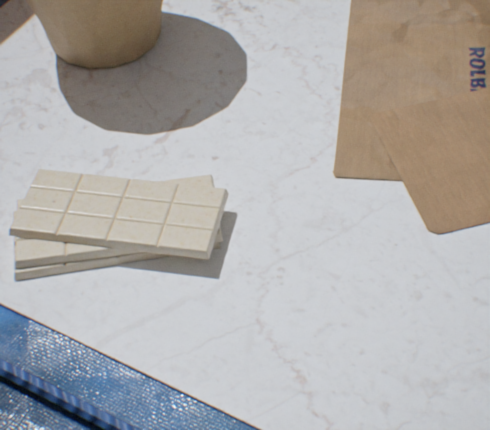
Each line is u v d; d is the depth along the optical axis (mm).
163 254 735
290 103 841
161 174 793
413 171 777
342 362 668
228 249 738
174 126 830
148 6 849
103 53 867
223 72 872
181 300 709
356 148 799
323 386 657
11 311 715
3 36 922
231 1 939
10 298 719
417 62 865
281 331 687
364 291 706
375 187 772
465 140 797
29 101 860
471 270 714
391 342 677
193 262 732
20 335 700
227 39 902
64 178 767
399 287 707
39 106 855
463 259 721
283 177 784
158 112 842
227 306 704
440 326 683
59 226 736
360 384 656
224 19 922
